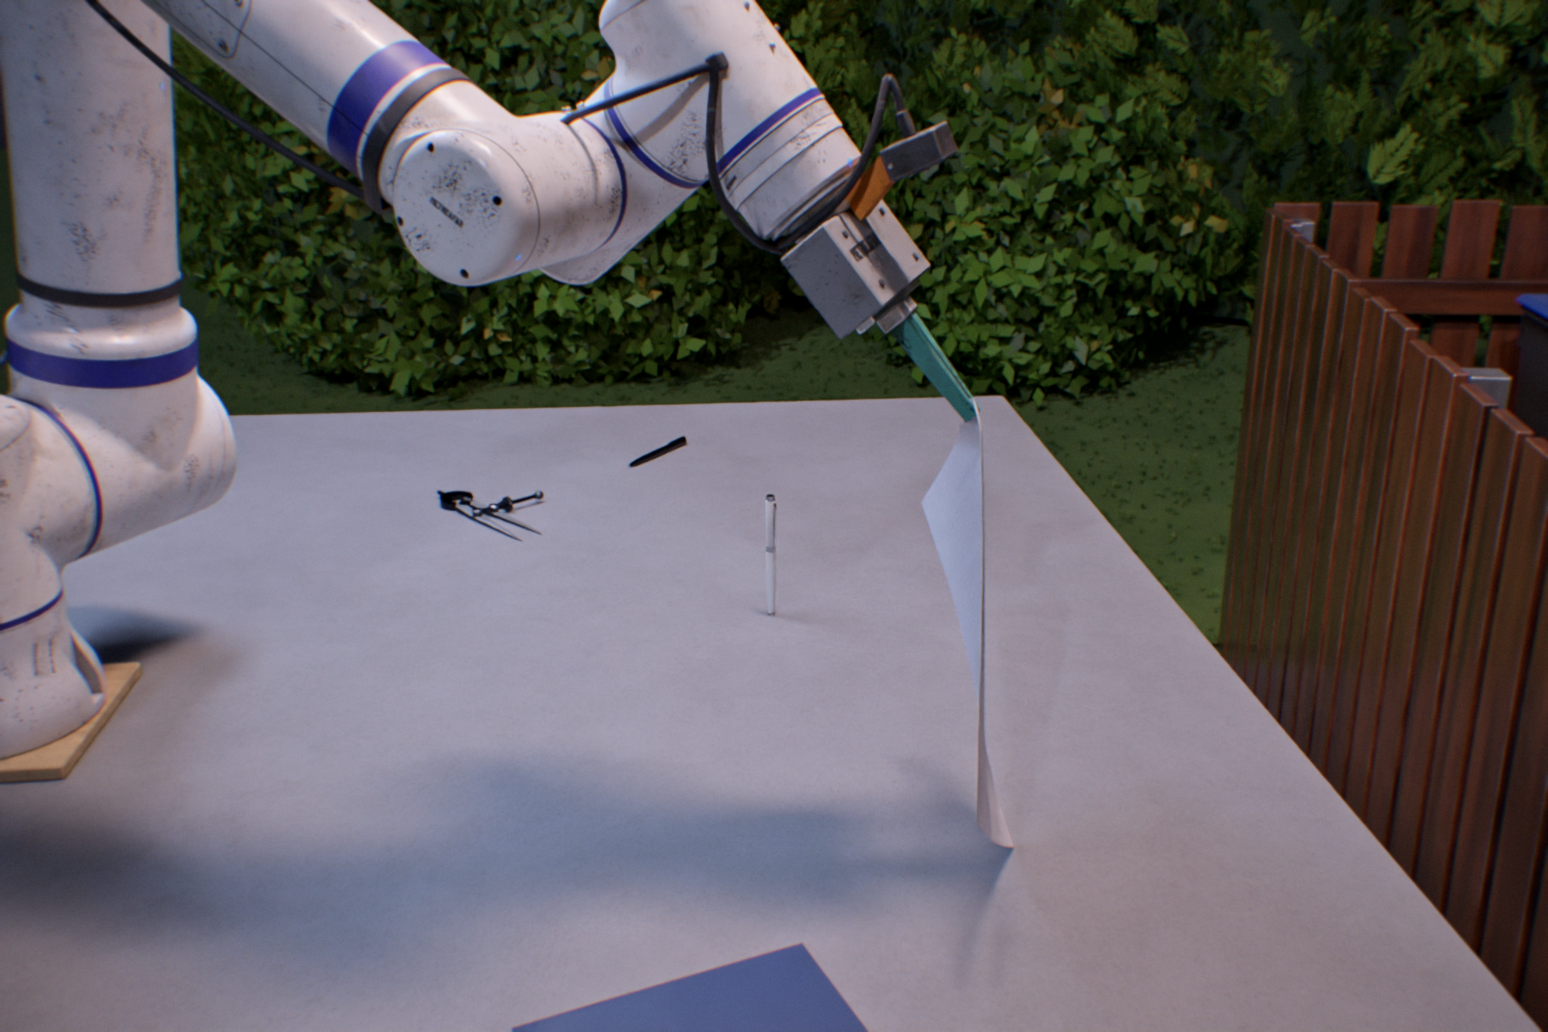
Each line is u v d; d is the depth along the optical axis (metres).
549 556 1.789
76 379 1.353
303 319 5.567
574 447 2.197
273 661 1.521
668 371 5.778
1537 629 1.536
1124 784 1.290
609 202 1.045
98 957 1.074
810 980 1.024
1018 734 1.373
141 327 1.372
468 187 0.950
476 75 5.186
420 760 1.330
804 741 1.360
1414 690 1.935
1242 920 1.110
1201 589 3.889
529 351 5.701
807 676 1.485
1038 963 1.060
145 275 1.358
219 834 1.221
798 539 1.842
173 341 1.392
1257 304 3.119
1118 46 6.027
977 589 1.170
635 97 1.013
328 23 0.990
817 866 1.172
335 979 1.046
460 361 5.527
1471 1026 1.006
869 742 1.359
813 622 1.608
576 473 2.084
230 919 1.113
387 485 2.036
